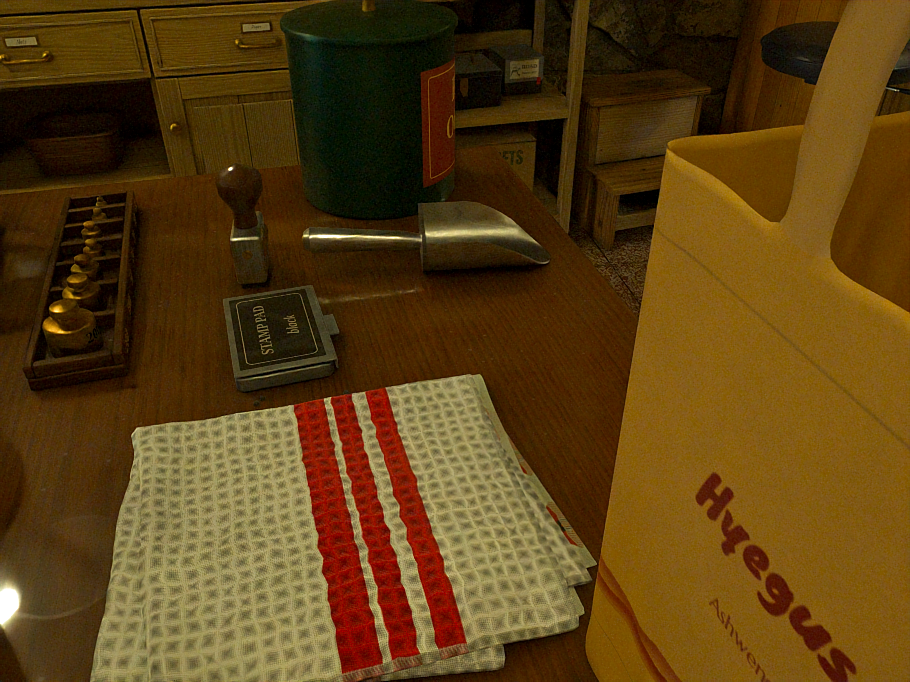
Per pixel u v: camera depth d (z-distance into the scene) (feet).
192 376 1.646
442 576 1.162
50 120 7.063
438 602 1.128
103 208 2.179
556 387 1.617
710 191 0.630
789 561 0.611
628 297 7.501
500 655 1.095
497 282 1.966
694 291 0.678
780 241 0.557
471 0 7.861
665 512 0.801
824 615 0.581
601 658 1.047
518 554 1.207
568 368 1.670
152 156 7.142
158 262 2.048
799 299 0.548
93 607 1.177
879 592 0.521
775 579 0.634
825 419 0.543
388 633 1.093
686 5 8.522
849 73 0.470
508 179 2.496
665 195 0.690
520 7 8.025
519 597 1.149
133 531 1.241
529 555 1.209
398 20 2.061
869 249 0.847
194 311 1.853
